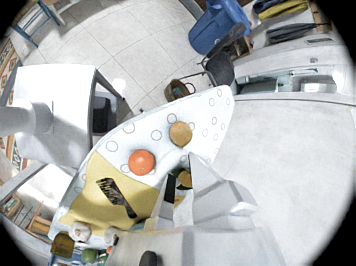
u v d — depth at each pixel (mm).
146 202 192
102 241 153
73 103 196
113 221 160
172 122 176
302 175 94
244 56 1039
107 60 644
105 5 375
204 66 643
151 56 819
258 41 757
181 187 182
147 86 889
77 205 112
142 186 177
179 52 938
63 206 95
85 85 203
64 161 205
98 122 514
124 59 714
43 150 155
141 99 895
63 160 202
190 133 151
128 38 657
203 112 207
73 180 109
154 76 894
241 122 383
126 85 795
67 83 171
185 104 180
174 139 147
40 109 114
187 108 185
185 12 785
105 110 539
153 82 906
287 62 413
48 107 146
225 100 238
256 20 512
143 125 152
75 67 170
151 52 806
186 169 185
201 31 696
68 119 197
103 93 560
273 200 124
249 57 869
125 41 656
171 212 56
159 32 765
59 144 190
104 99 502
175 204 246
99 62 614
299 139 143
